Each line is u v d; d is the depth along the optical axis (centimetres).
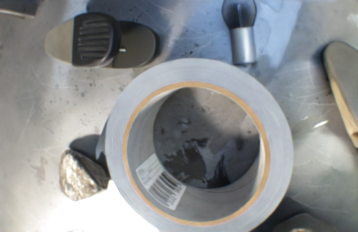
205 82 12.7
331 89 15.0
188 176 18.9
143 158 16.9
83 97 20.2
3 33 23.7
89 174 18.5
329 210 16.3
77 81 20.1
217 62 12.3
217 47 16.6
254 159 17.3
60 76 20.5
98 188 18.2
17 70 21.9
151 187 16.1
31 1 20.1
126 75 18.8
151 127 18.4
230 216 13.6
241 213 13.4
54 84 20.9
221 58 16.7
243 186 15.9
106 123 14.9
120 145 14.8
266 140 12.3
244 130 17.1
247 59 14.7
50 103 21.3
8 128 23.6
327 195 16.2
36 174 23.6
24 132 23.0
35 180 23.8
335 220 16.3
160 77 13.3
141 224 21.0
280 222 17.5
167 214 14.7
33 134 22.7
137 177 15.4
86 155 21.2
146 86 13.6
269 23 15.4
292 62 15.4
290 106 16.0
